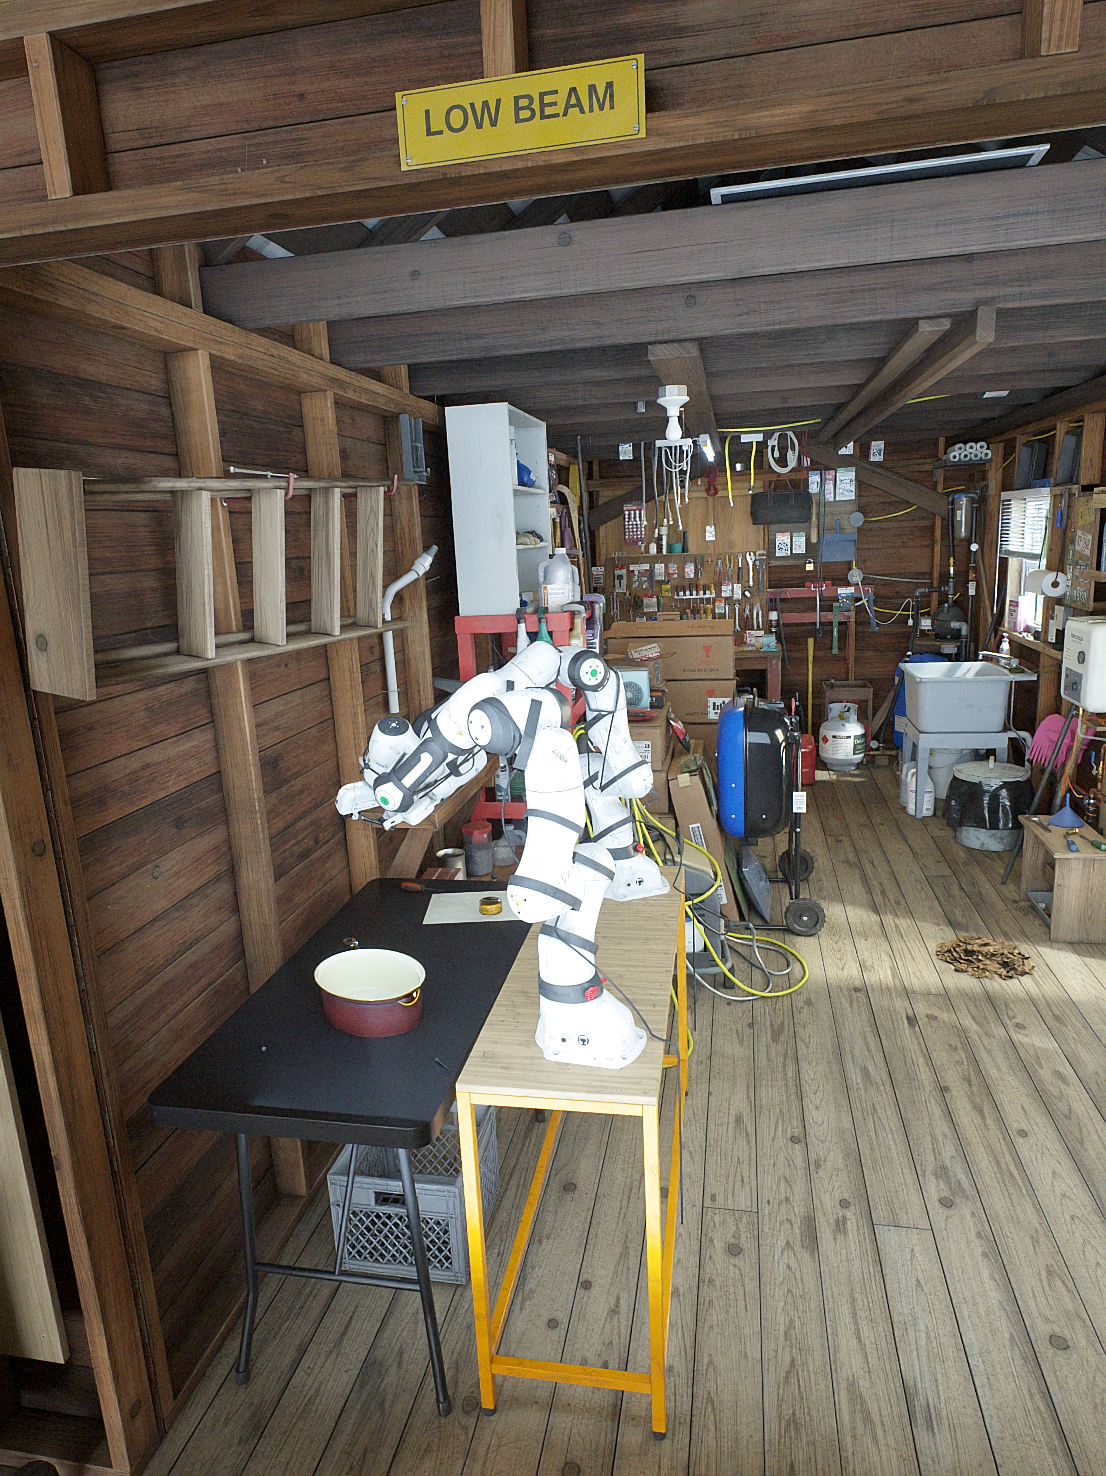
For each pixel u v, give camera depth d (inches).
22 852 58.63
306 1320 83.25
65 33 46.00
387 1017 75.01
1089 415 172.03
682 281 76.51
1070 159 121.71
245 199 45.62
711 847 154.07
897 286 93.88
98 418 70.90
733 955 149.20
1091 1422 70.34
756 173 158.71
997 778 184.74
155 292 77.78
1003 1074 114.21
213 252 84.67
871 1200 94.33
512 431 142.77
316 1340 81.10
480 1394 75.21
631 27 43.68
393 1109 65.77
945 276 92.82
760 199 73.46
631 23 43.64
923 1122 105.95
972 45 41.13
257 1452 71.34
